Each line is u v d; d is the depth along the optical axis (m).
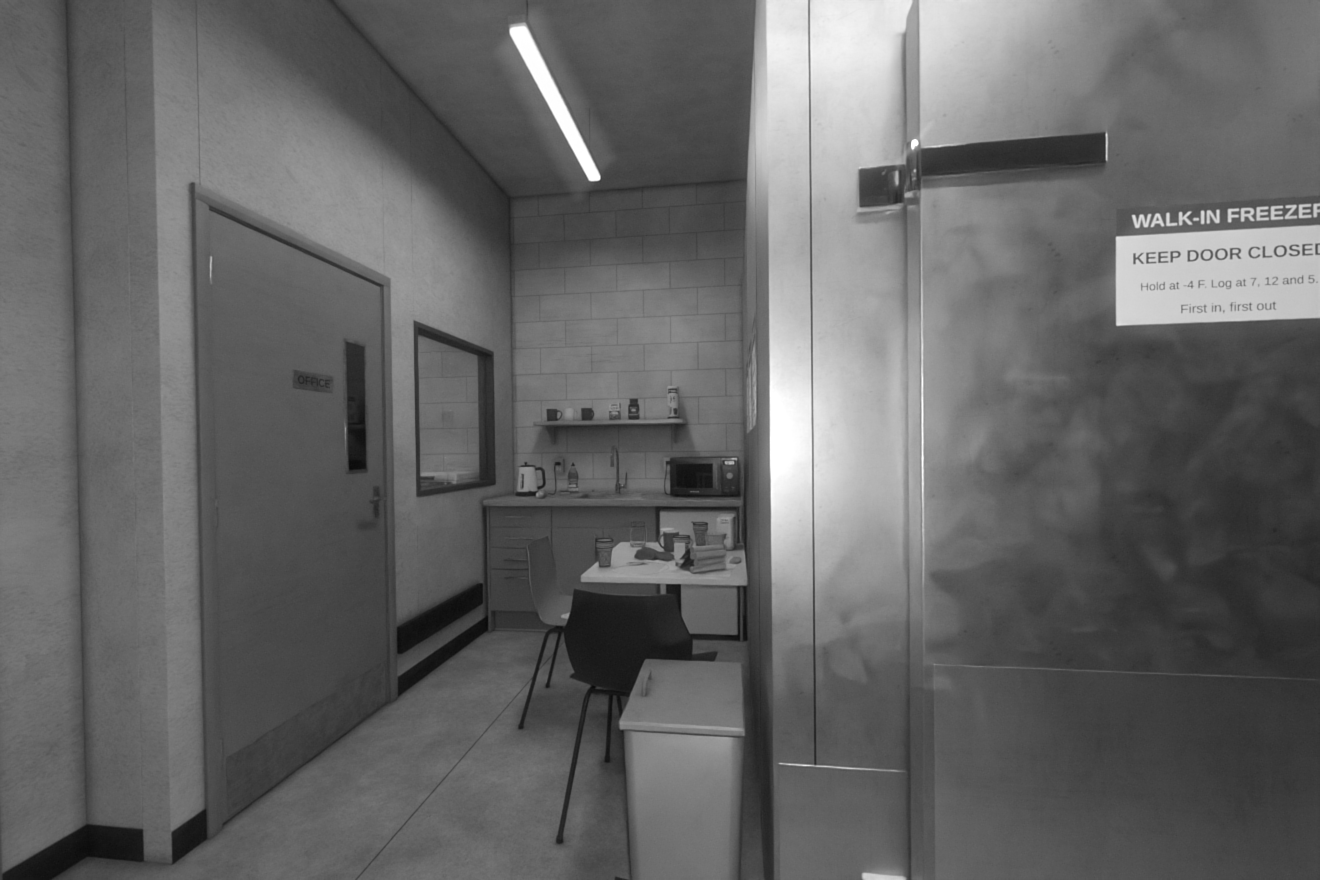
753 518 2.196
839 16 1.103
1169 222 0.947
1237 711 0.942
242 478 1.951
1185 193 0.943
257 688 2.003
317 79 2.321
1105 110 0.958
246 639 1.960
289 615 2.150
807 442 1.123
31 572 1.601
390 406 2.770
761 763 1.699
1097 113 0.960
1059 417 0.975
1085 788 0.977
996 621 0.994
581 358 4.265
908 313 1.071
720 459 3.738
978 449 0.994
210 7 1.846
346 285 2.486
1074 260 0.968
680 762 1.262
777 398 1.130
